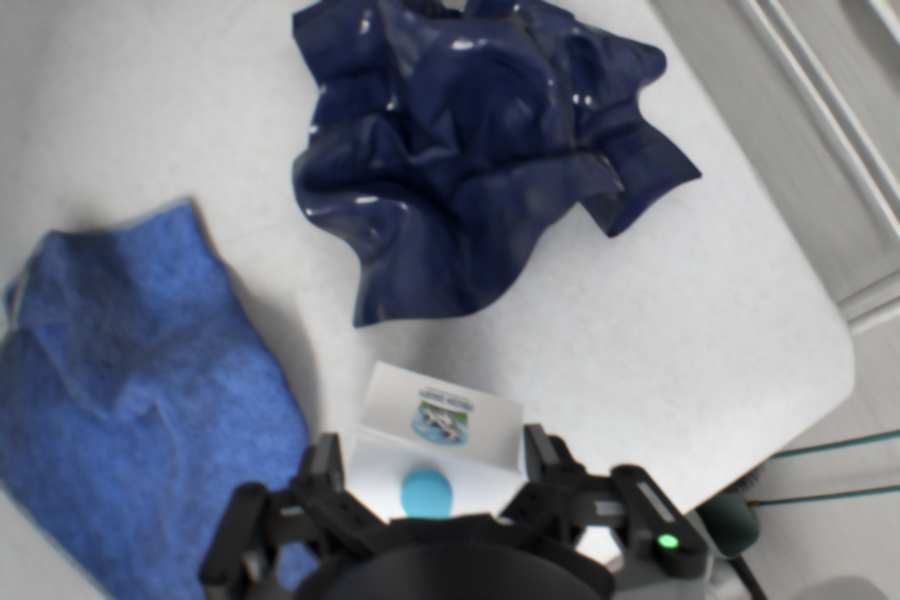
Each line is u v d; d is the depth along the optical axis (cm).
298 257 32.9
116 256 27.4
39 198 27.1
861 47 58.7
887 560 82.9
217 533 14.8
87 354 23.2
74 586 21.1
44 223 26.8
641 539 17.7
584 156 33.4
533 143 34.9
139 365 24.5
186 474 23.0
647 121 43.5
